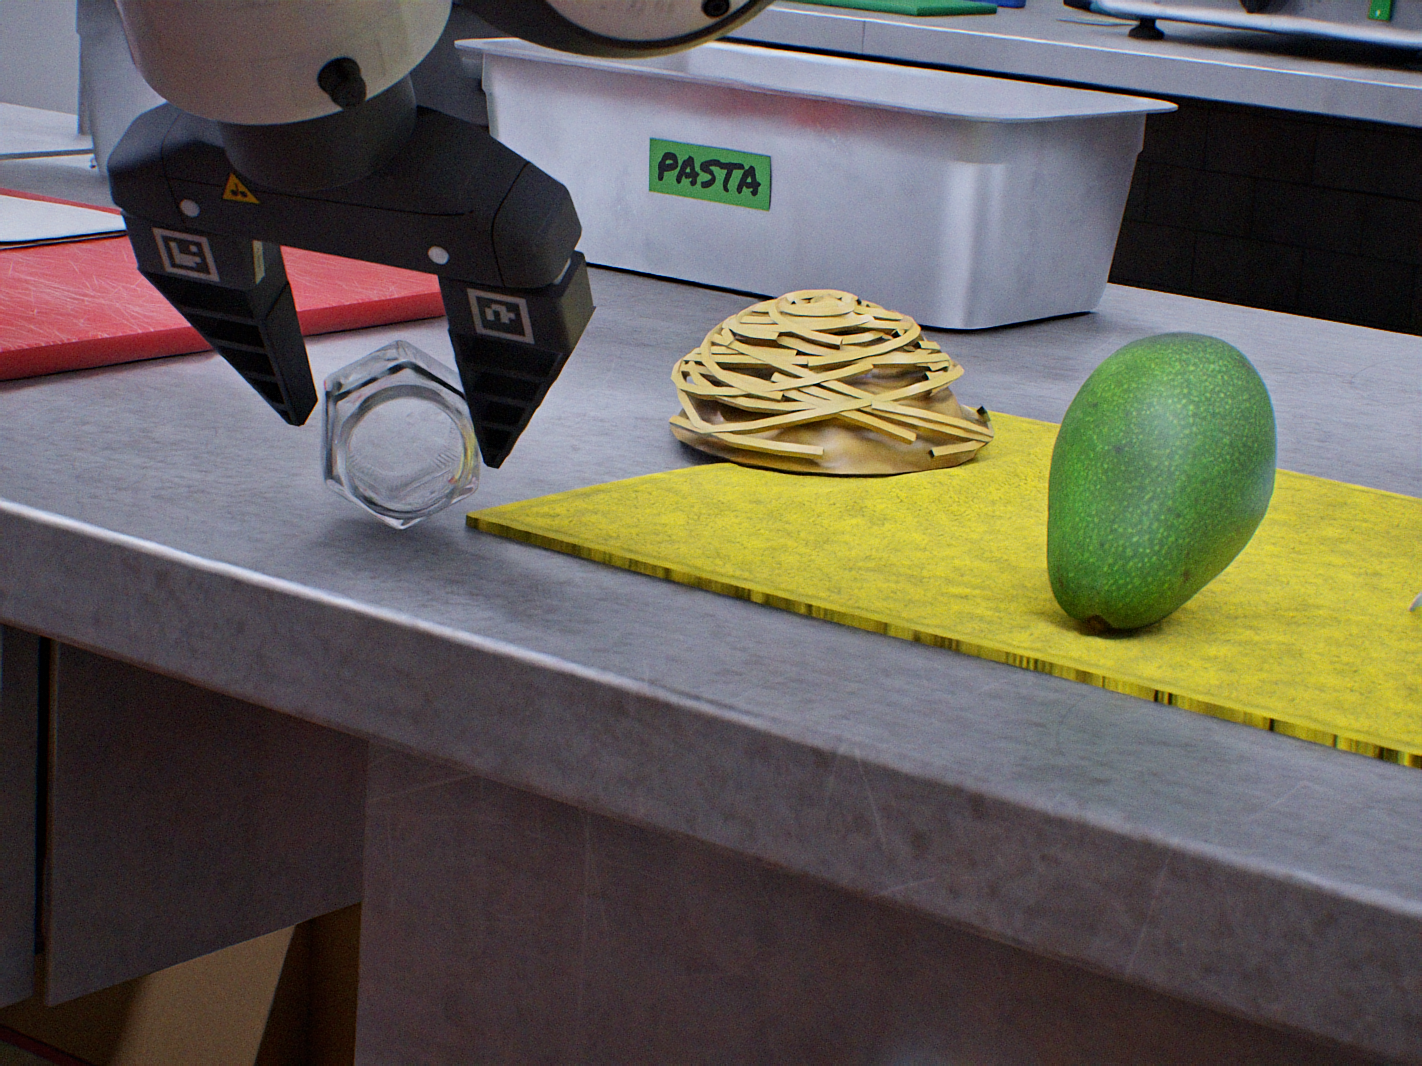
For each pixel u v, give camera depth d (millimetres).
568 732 832
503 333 894
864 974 822
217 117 813
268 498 988
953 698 821
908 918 810
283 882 1142
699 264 1455
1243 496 880
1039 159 1378
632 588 910
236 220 888
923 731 790
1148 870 729
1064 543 877
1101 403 887
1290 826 736
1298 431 1219
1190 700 825
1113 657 858
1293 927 708
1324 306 3971
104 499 972
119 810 1068
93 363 1171
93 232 1393
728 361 1080
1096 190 1429
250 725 1112
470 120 3814
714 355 1089
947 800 761
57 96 3305
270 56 794
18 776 1036
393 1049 933
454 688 855
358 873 1175
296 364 957
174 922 1100
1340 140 3926
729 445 1070
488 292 883
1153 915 730
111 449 1041
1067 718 810
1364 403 1289
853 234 1397
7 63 3243
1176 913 726
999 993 796
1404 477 1146
